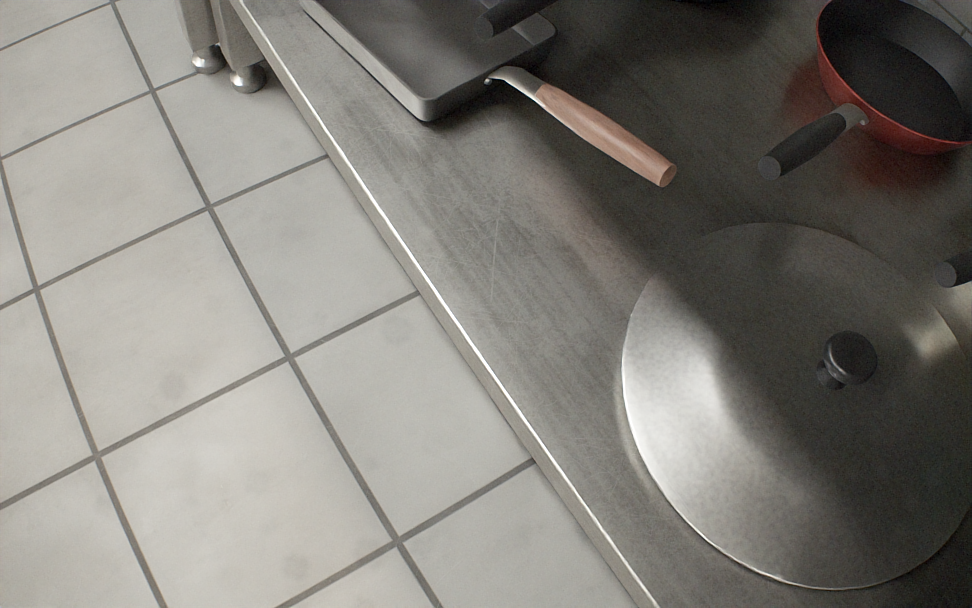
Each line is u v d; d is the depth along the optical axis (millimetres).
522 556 632
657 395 487
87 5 904
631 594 457
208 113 831
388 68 576
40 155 775
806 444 466
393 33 639
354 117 591
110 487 611
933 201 629
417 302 743
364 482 647
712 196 596
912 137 617
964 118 686
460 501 650
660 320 516
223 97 846
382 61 621
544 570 628
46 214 738
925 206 624
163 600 571
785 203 602
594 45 668
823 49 700
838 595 446
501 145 594
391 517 635
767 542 446
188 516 610
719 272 537
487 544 634
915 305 551
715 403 478
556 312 525
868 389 489
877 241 596
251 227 762
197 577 585
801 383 485
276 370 688
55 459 614
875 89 687
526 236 554
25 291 691
